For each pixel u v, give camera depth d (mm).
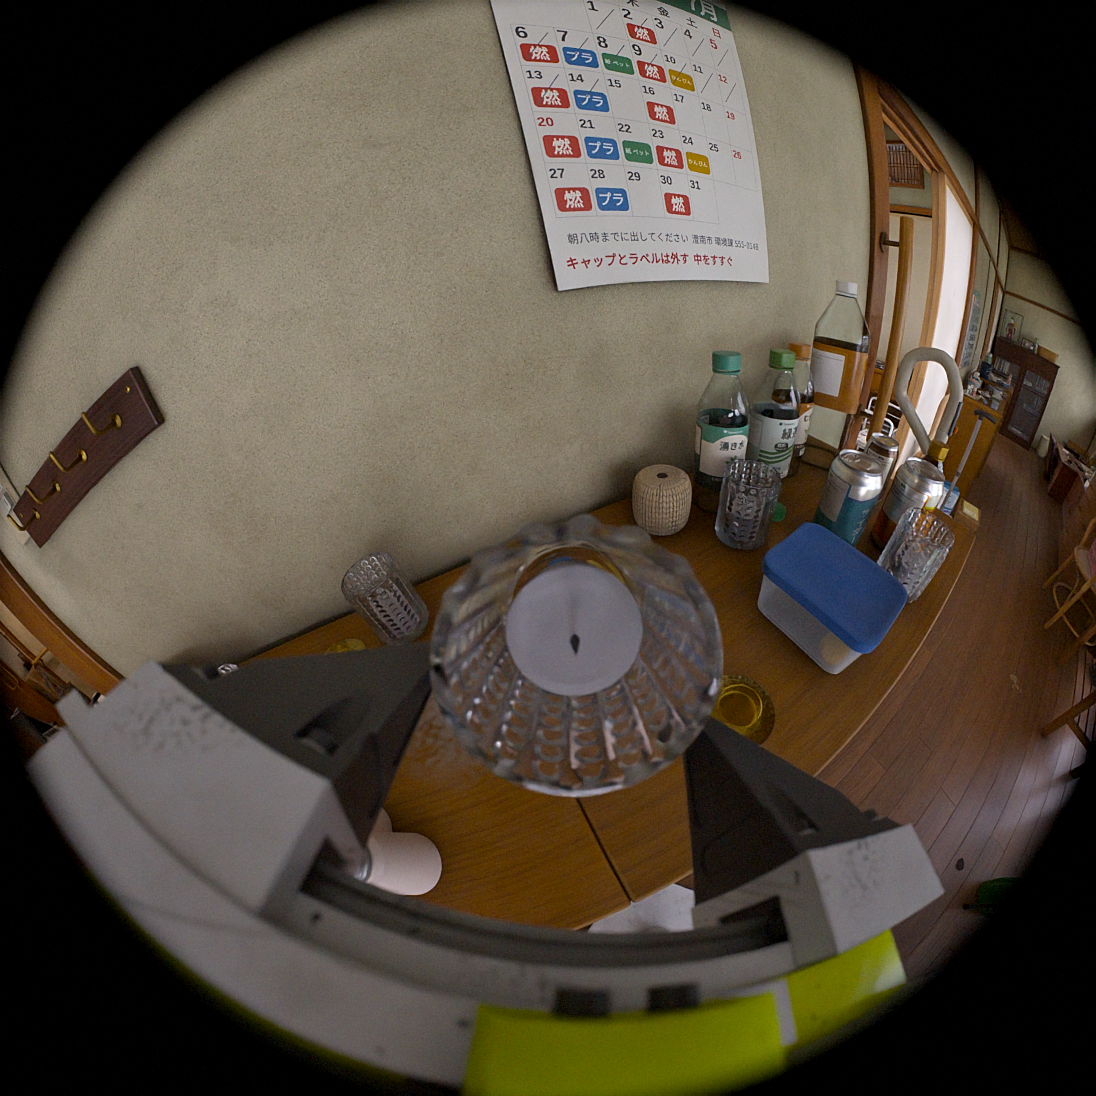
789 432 383
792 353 329
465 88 142
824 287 444
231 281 180
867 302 502
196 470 260
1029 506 1149
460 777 264
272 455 302
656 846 197
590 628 123
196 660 376
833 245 386
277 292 212
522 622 123
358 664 67
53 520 143
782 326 470
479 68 127
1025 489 1278
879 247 396
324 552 398
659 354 427
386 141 160
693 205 291
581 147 217
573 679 123
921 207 659
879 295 486
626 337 395
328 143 138
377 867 145
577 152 220
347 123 130
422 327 301
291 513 349
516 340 349
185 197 96
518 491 472
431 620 413
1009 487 1362
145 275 118
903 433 1122
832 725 225
